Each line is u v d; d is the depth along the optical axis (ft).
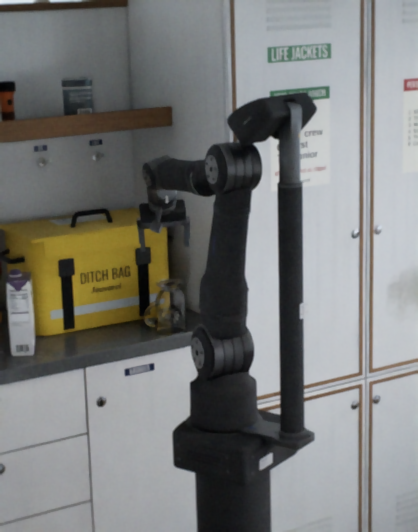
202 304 8.433
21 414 9.319
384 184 10.767
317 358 10.759
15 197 10.797
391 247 10.957
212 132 10.023
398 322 11.183
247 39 9.718
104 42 10.952
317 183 10.371
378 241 10.862
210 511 8.617
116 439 9.819
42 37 10.630
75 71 10.859
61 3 10.626
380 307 11.031
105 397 9.685
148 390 9.887
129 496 9.996
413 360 11.365
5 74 10.519
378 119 10.585
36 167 10.845
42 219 10.662
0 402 9.205
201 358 8.442
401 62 10.593
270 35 9.825
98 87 11.009
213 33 9.775
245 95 9.813
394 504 11.623
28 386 9.303
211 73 9.896
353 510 11.356
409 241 11.056
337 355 10.875
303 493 10.988
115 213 10.842
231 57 9.666
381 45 10.440
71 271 10.069
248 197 8.021
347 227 10.643
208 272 8.340
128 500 9.999
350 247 10.705
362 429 11.199
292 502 10.941
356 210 10.658
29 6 10.476
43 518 9.606
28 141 10.755
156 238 10.408
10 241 10.329
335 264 10.654
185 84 10.294
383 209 10.818
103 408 9.696
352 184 10.576
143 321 10.486
